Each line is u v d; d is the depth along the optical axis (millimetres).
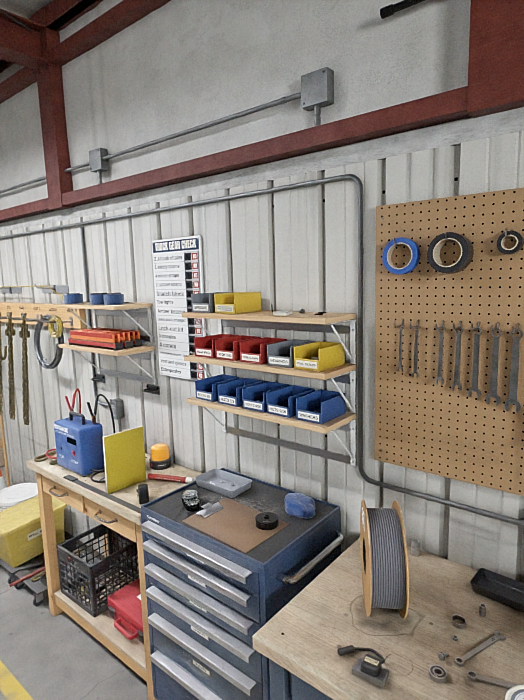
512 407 1347
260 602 1469
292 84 1707
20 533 2933
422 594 1389
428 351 1481
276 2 1701
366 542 1271
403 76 1457
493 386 1351
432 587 1418
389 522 1274
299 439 1889
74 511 3223
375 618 1299
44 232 3006
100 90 2440
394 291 1527
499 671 1118
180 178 2069
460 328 1393
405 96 1462
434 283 1442
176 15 2029
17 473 3768
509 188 1302
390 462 1617
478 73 1257
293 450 1917
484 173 1337
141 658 2146
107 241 2584
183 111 2078
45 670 2271
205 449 2265
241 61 1840
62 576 2593
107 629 2331
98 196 2453
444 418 1477
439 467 1508
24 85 2870
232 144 1927
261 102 1807
